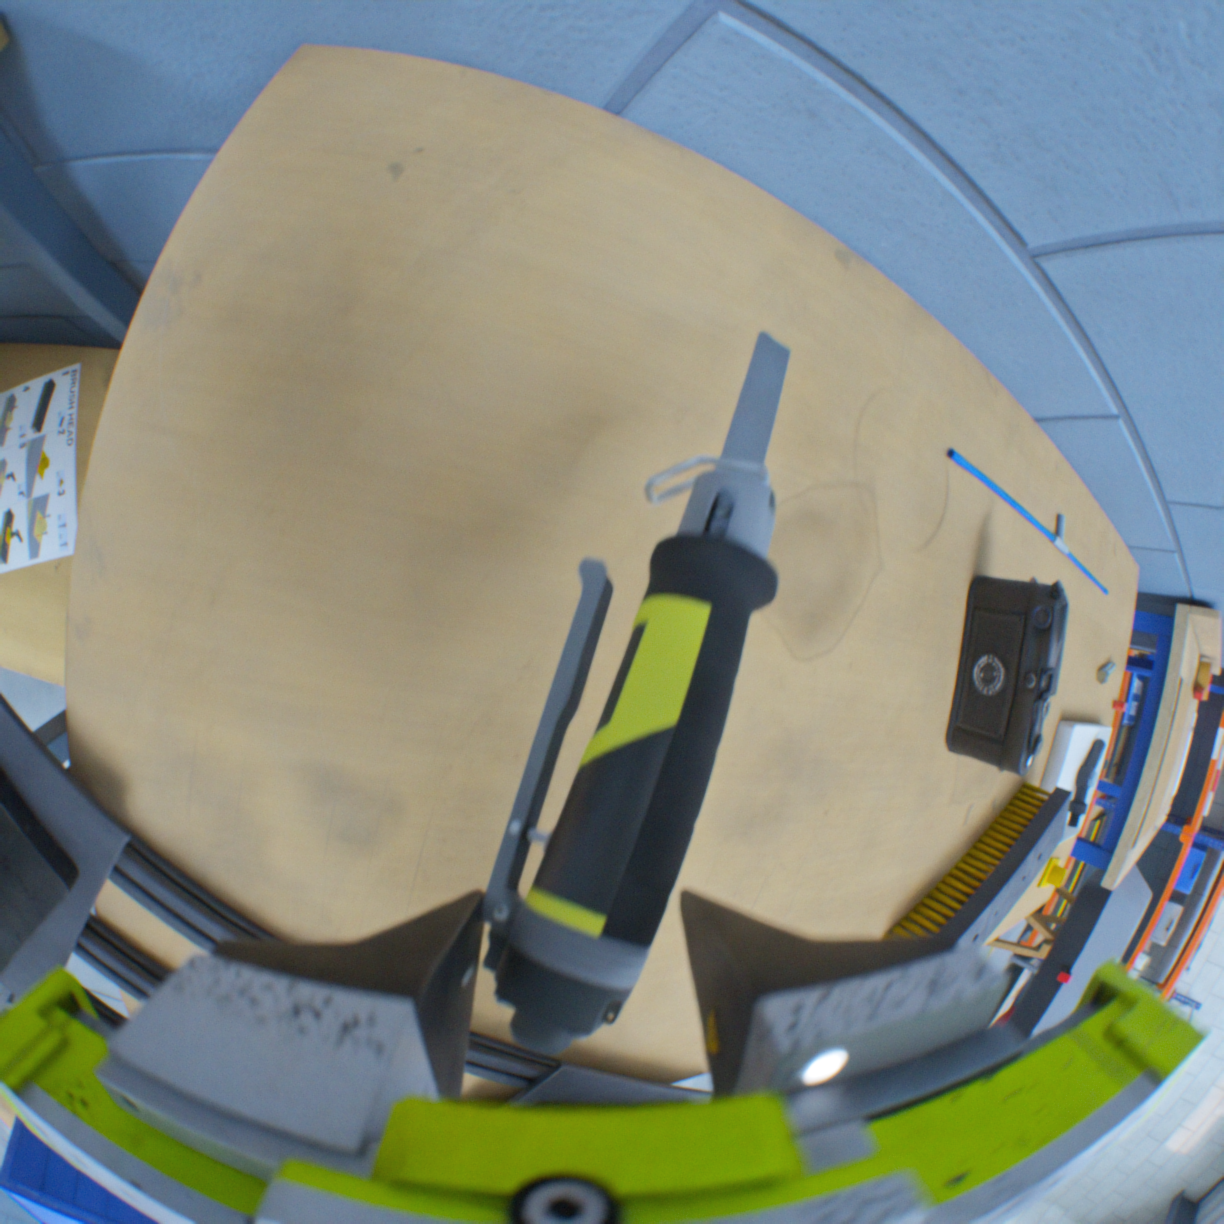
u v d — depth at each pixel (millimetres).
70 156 145
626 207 217
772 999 60
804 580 283
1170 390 223
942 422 322
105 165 179
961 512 340
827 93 154
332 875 207
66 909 130
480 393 207
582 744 245
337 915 209
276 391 176
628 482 237
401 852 219
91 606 154
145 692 168
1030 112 104
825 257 266
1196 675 881
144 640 166
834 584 293
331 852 206
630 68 170
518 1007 95
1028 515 380
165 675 171
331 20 122
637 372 232
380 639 206
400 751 214
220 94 156
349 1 111
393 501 201
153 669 169
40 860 115
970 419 337
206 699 179
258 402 173
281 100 141
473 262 196
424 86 167
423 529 207
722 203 236
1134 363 228
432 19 135
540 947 101
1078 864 2651
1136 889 1381
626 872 106
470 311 200
